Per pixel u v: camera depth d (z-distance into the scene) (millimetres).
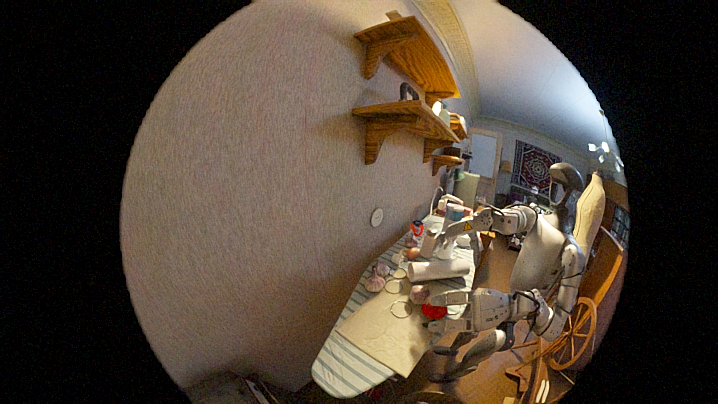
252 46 91
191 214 155
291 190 343
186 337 104
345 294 664
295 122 286
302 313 472
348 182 493
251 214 275
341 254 568
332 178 436
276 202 319
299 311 458
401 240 694
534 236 330
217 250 218
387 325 332
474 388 519
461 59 1004
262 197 287
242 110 176
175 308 102
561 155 1931
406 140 709
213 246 209
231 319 248
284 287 392
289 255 386
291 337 444
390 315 359
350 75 333
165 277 93
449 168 1552
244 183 243
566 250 187
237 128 187
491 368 621
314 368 217
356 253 645
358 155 490
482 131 2410
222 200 211
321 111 325
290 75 213
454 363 760
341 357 250
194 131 109
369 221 655
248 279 293
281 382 411
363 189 564
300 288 444
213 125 140
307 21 122
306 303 479
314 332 550
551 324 140
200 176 156
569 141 1295
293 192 350
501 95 1563
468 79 1474
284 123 266
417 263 459
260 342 329
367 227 656
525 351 610
